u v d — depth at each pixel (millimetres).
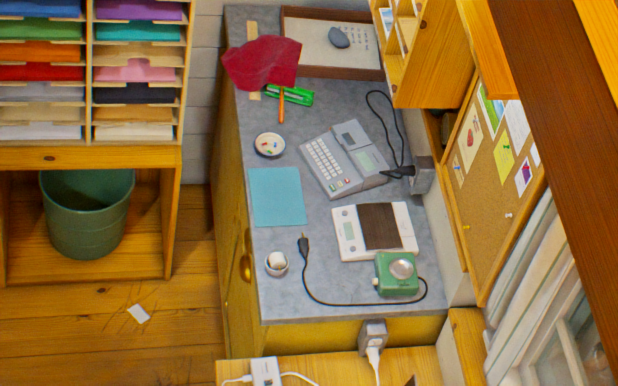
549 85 935
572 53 891
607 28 880
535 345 2476
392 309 2697
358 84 3184
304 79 3144
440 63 2516
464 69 2551
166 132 3193
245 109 3012
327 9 3293
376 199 2916
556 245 2093
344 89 3157
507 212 2366
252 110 3016
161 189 3745
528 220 2274
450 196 2712
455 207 2677
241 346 3130
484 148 2501
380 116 3121
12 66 2910
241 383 2638
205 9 3281
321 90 3131
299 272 2701
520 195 2294
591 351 2792
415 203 2940
